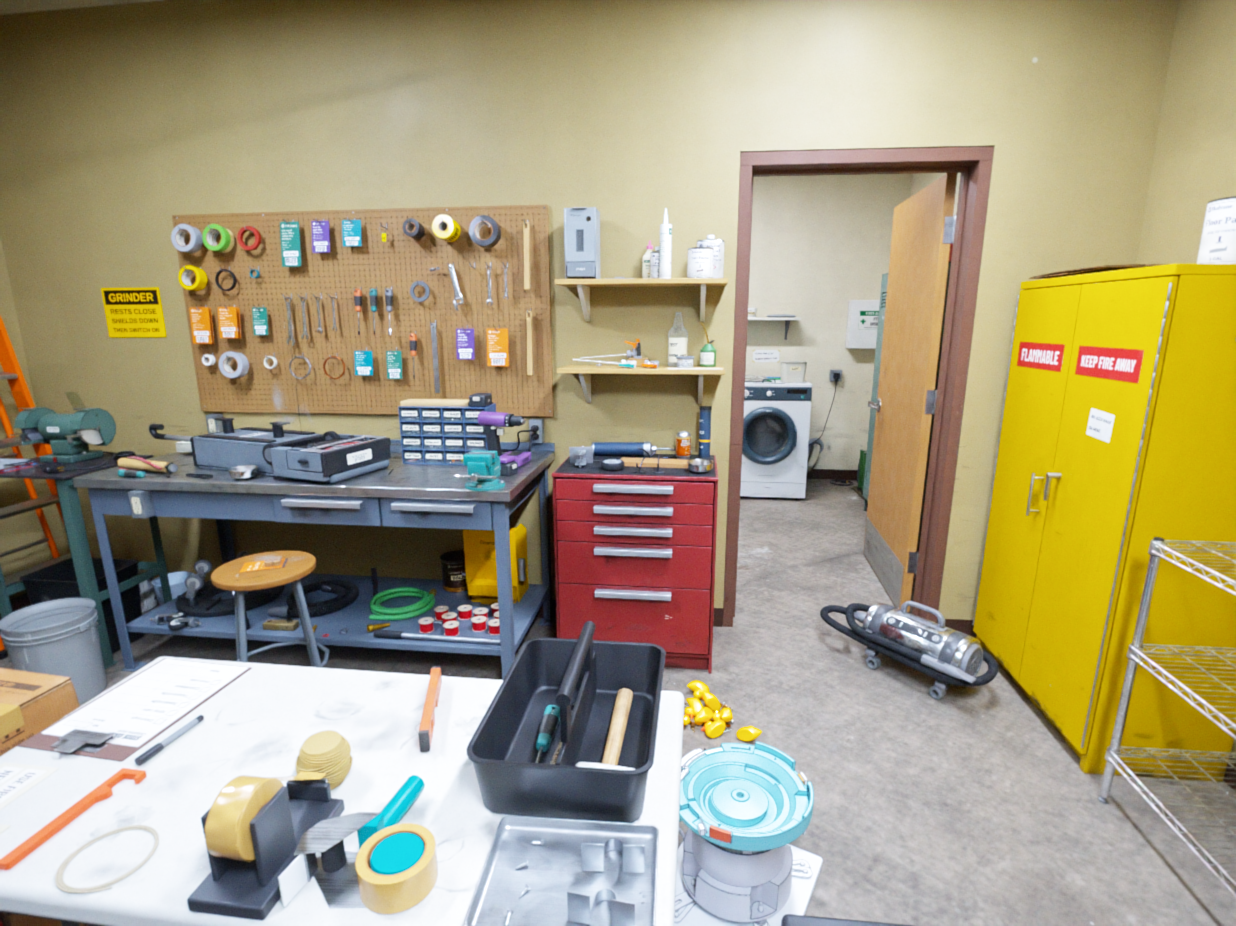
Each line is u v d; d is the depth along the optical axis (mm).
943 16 2479
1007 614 2659
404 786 1006
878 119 2590
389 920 816
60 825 954
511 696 1182
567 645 1317
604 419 3014
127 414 3300
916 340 3172
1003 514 2720
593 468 2693
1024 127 2536
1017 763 2189
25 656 2397
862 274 5692
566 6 2625
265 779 861
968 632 3047
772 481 5385
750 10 2552
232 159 2930
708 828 1518
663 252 2624
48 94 2957
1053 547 2329
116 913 834
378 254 2930
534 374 2977
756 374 6003
